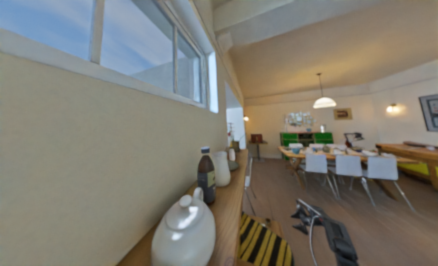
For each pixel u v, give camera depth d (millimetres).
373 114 3401
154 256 170
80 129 178
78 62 248
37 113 143
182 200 218
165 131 351
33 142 139
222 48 1138
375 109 3362
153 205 290
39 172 141
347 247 490
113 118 221
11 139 126
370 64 2266
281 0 809
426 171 2060
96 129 196
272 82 3033
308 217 762
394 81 2871
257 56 1796
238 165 628
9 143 125
